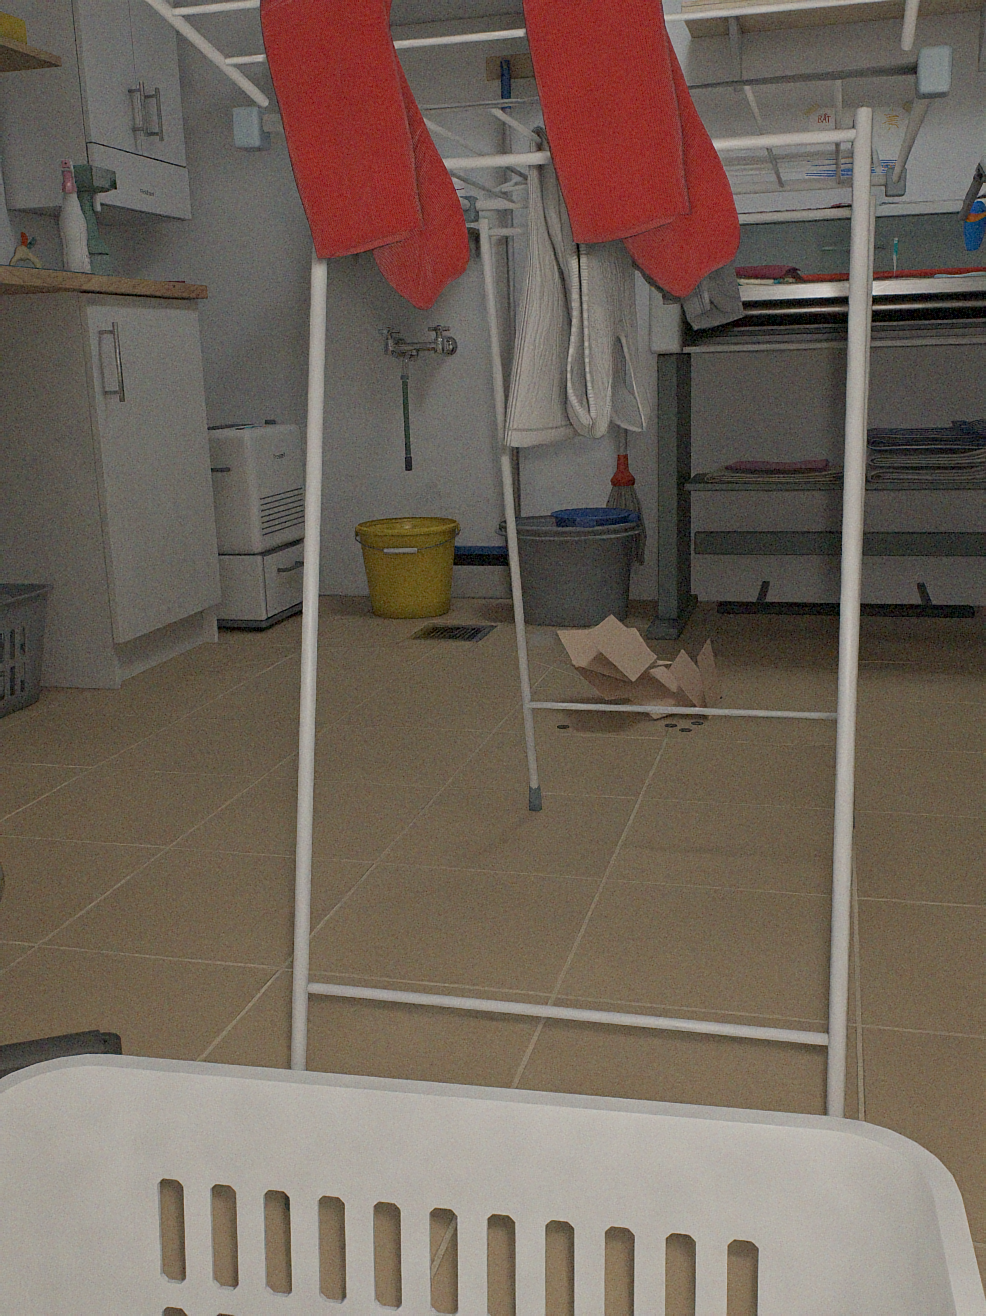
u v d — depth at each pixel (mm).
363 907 1689
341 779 2209
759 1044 1325
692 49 3336
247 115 1046
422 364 3711
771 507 3552
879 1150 713
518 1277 773
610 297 1338
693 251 827
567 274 1267
